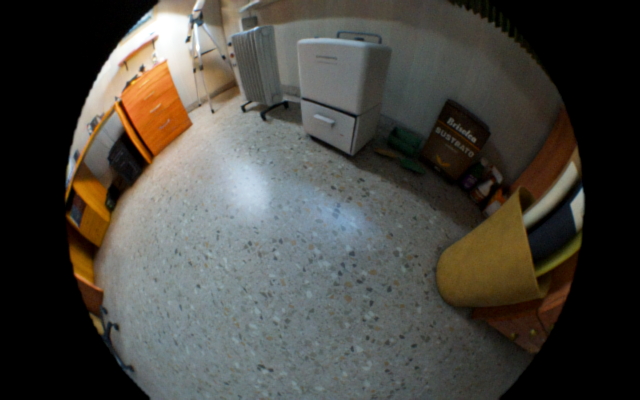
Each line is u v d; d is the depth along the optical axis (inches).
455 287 12.94
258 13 22.14
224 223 21.70
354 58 13.75
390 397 8.62
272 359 12.45
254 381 10.18
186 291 15.62
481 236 10.82
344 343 13.93
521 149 12.09
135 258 16.17
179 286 15.78
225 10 21.16
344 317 15.67
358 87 16.73
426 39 13.40
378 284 17.64
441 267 16.72
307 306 16.38
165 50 17.76
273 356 12.70
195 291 15.90
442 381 8.12
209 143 32.88
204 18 19.21
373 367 11.88
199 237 20.28
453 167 23.43
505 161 16.69
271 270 18.52
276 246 20.19
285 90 44.93
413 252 19.58
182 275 16.79
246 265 18.67
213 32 29.09
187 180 26.54
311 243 20.49
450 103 17.28
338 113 21.96
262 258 19.28
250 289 17.08
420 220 22.10
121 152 18.34
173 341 10.41
